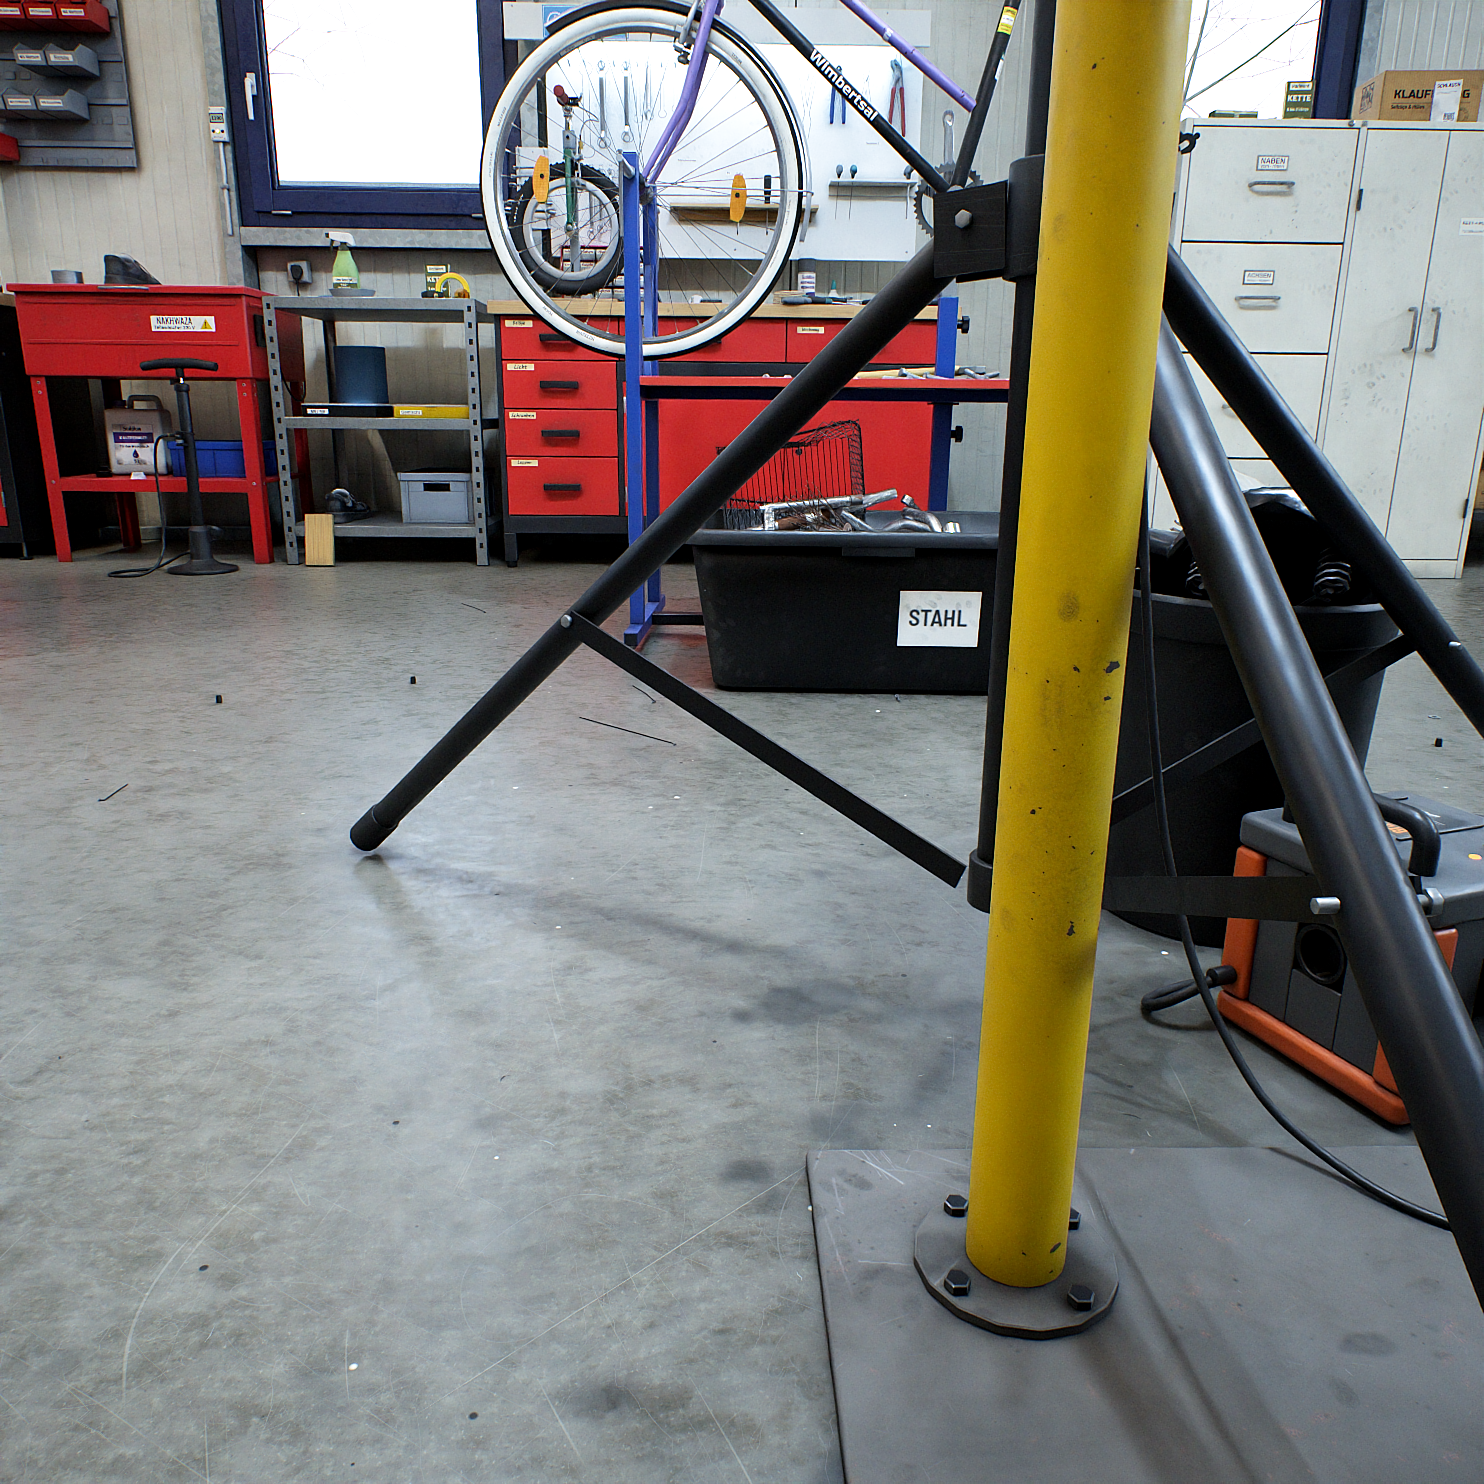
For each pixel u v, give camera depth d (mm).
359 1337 674
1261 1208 776
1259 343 3661
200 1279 717
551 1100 906
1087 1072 952
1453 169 3536
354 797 1603
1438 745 1900
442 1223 768
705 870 1361
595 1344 670
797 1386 643
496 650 2581
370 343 4486
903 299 872
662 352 2561
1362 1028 899
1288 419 912
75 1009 1035
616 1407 628
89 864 1360
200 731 1918
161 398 4522
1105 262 537
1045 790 609
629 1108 897
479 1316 690
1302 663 524
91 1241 749
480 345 4498
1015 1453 591
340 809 1554
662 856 1402
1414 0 4254
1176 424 617
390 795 1338
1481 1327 676
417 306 3719
